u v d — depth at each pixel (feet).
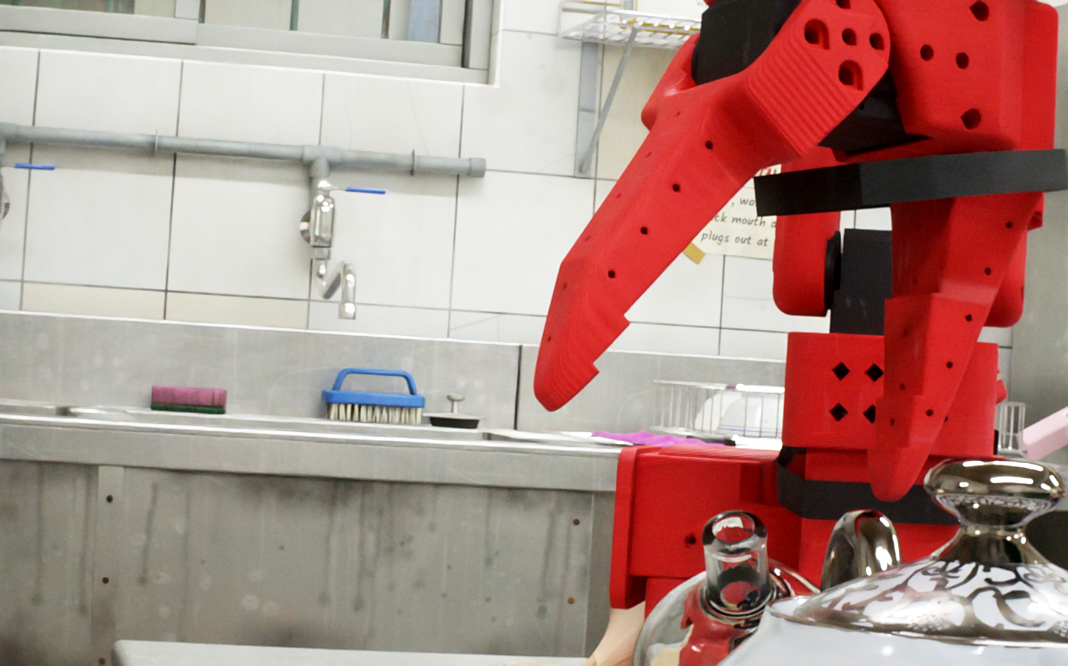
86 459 8.185
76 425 8.174
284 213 10.473
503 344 10.507
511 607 8.562
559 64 10.774
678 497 1.949
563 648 8.609
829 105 1.345
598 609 8.681
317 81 10.507
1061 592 1.022
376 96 10.571
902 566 1.070
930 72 1.372
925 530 1.821
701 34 1.449
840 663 0.993
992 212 1.439
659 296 10.888
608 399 10.623
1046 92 1.443
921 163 1.375
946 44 1.379
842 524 1.243
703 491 1.945
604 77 10.825
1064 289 10.575
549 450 8.582
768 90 1.336
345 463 8.406
